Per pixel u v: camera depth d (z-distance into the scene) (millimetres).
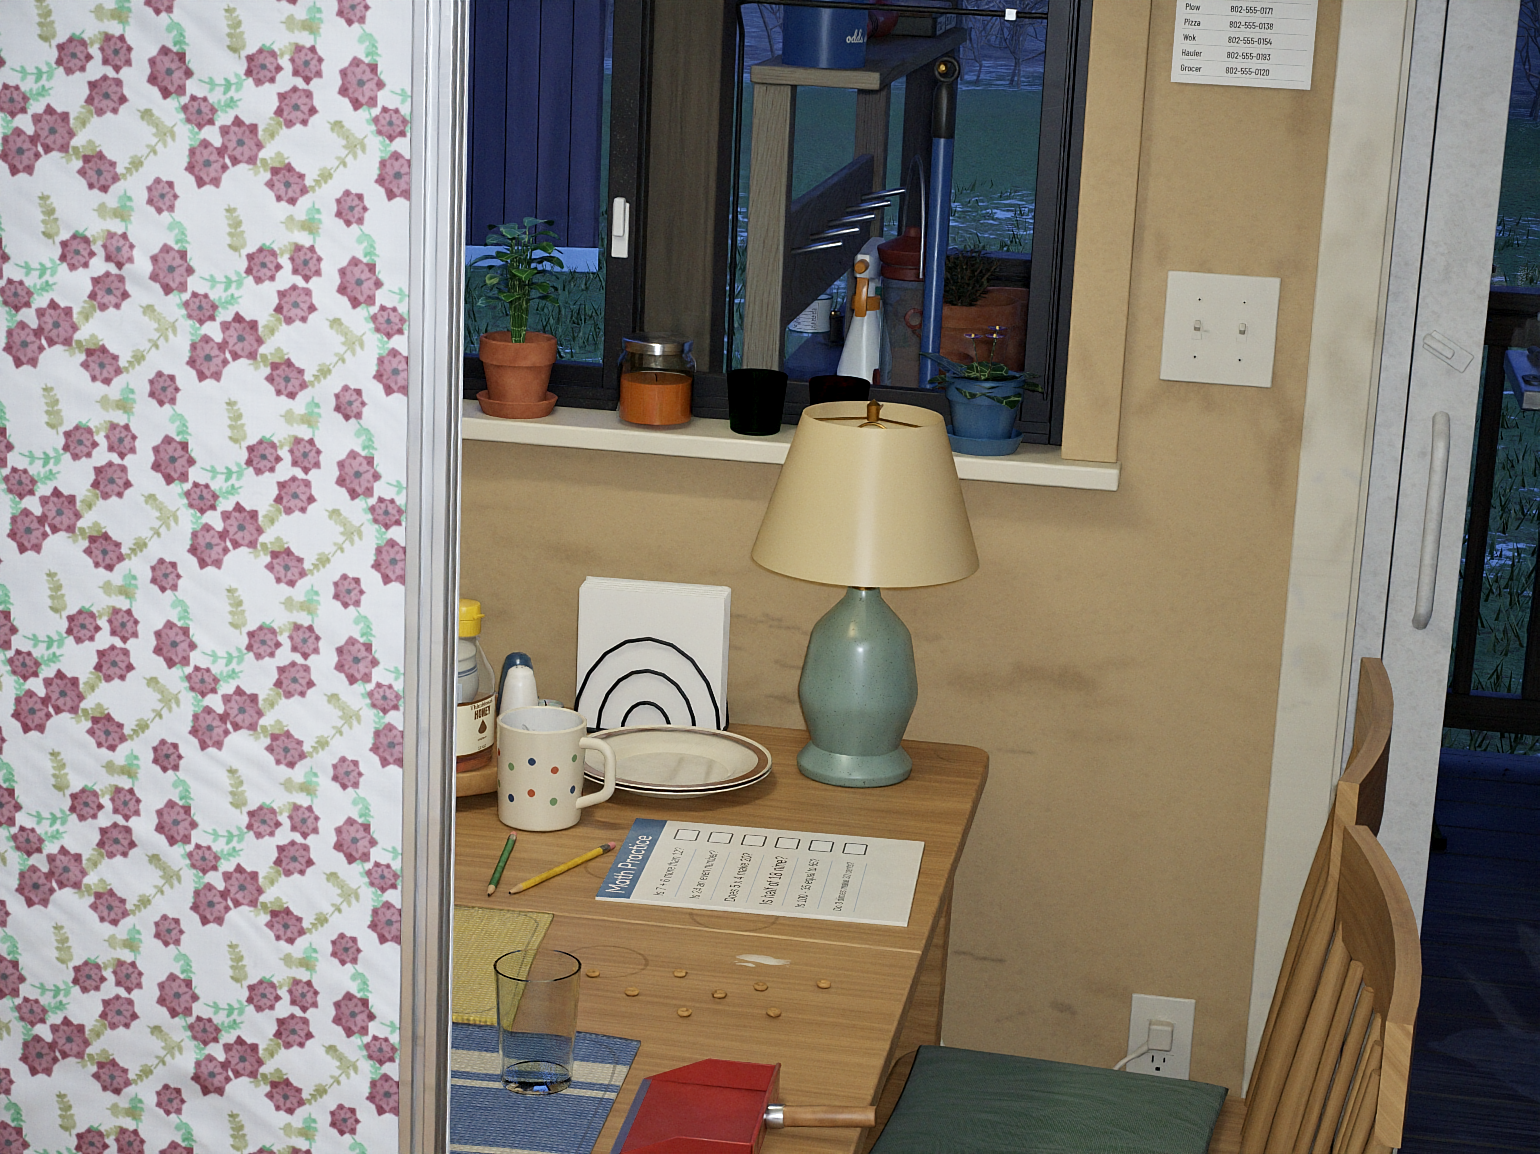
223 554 1401
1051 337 3075
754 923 2530
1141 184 2966
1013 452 3052
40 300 1384
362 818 1422
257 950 1449
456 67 1309
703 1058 2247
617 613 3011
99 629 1421
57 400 1395
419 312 1335
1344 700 3058
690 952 2458
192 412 1385
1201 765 3104
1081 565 3074
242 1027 1461
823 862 2677
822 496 2806
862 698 2875
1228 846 3120
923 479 2810
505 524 3176
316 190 1349
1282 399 2994
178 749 1430
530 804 2723
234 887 1443
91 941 1463
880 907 2570
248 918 1446
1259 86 2917
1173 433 3023
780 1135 2120
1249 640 3061
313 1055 1458
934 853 2726
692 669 3016
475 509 3178
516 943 2449
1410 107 2916
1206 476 3027
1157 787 3118
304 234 1355
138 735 1431
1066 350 3077
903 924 2538
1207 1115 2838
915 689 2916
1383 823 3106
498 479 3165
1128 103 2933
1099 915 3165
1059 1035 3207
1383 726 2604
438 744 1385
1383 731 2589
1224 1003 3164
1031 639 3103
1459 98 2912
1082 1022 3198
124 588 1413
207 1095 1474
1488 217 2935
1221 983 3159
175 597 1410
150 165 1359
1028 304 3078
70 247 1375
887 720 2891
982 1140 2738
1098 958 3177
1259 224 2955
